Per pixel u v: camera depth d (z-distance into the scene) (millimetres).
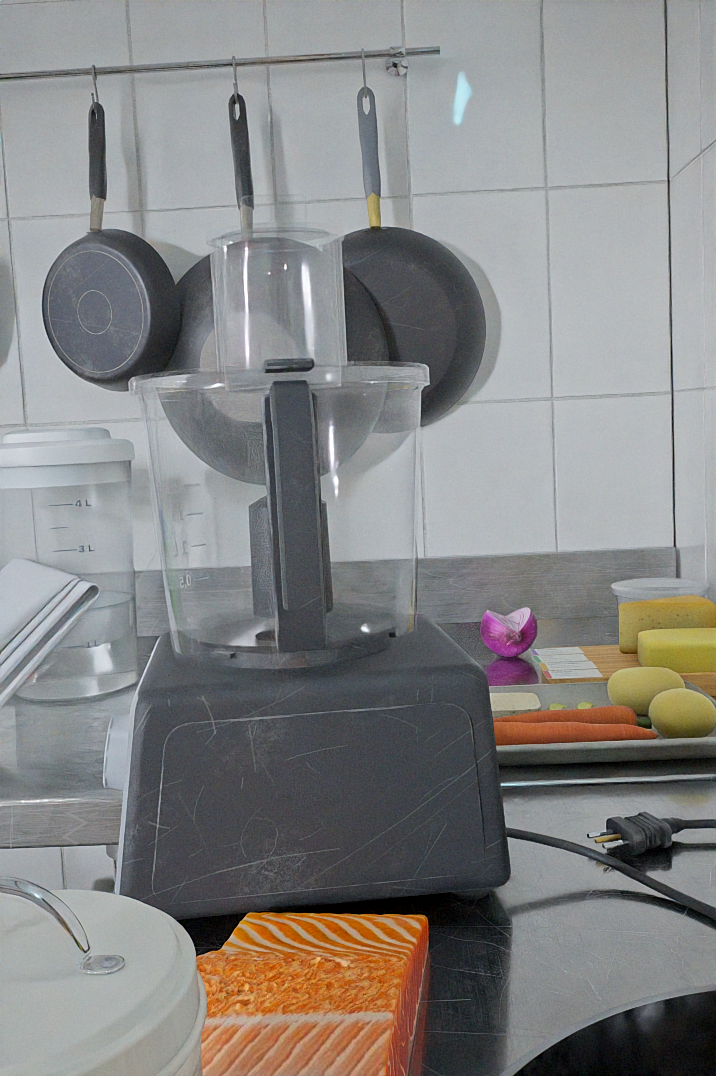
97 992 261
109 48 1452
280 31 1443
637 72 1436
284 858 586
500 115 1447
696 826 687
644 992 506
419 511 1512
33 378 1506
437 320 1404
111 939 289
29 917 305
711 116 1259
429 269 1387
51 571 1068
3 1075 231
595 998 503
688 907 591
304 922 551
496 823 601
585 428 1493
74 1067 236
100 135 1404
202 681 592
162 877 578
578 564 1472
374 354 1381
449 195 1462
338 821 589
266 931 541
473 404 1493
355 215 1468
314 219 1471
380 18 1438
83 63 1455
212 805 580
